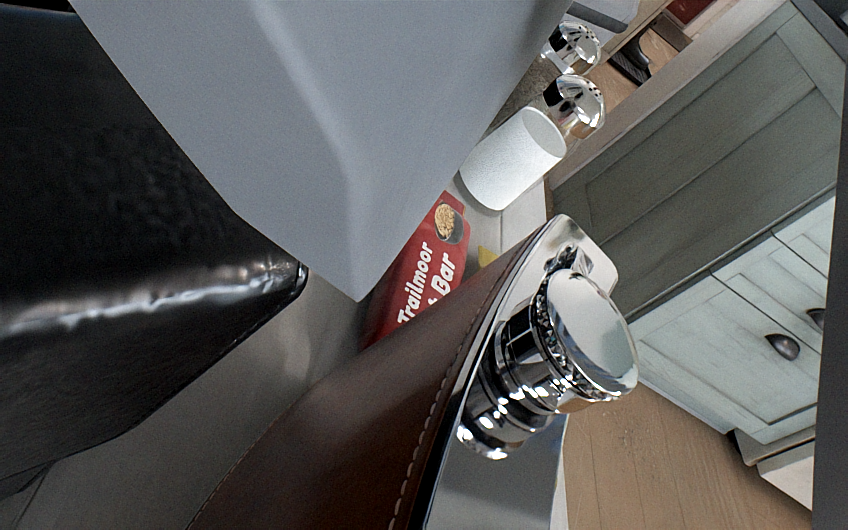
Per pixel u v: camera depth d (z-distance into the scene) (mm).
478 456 93
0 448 82
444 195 318
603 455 1300
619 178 1745
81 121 78
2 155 68
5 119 71
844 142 60
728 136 1478
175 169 82
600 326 109
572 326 105
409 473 92
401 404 116
